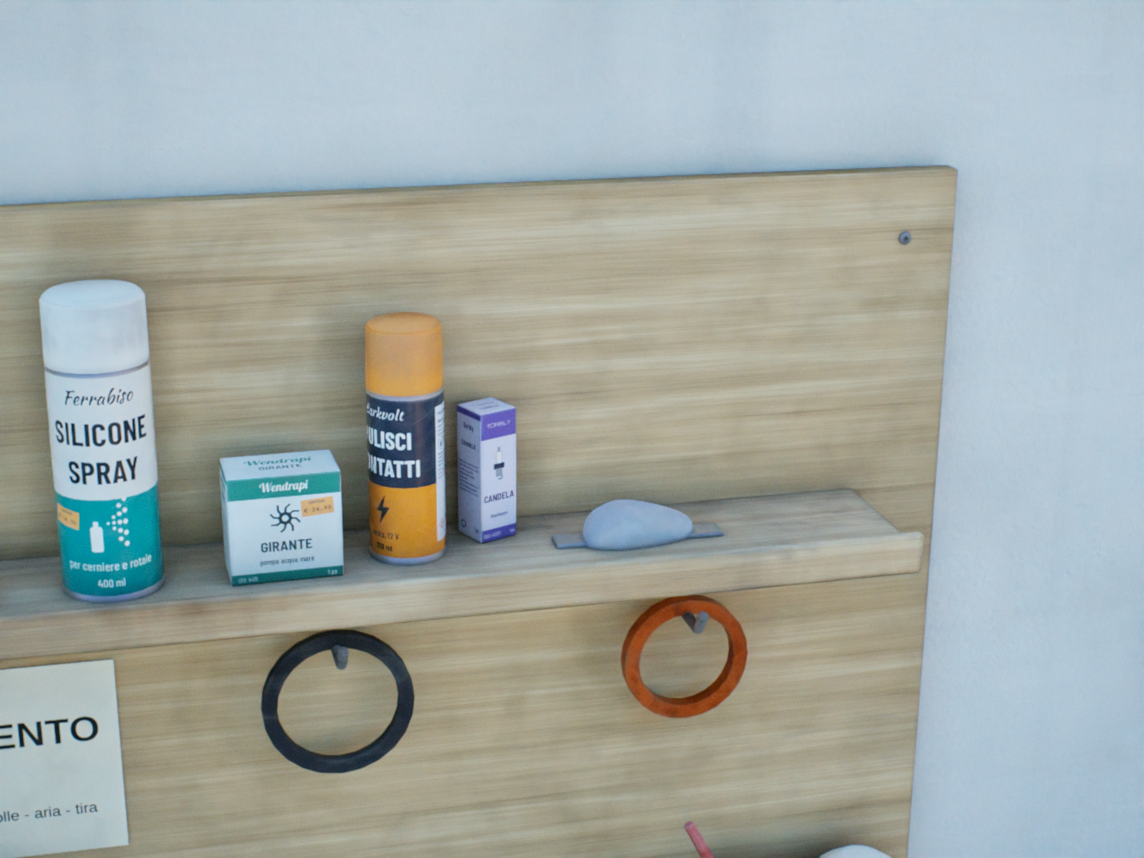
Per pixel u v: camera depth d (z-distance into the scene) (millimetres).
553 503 1373
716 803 1489
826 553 1291
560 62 1300
